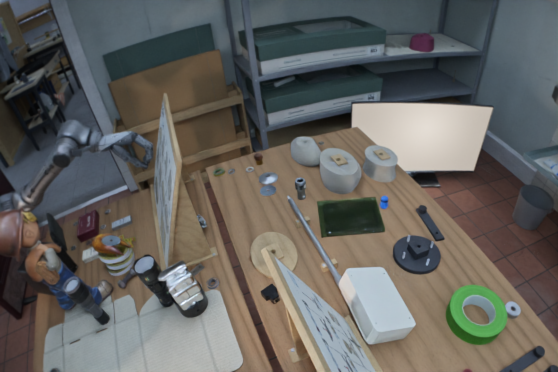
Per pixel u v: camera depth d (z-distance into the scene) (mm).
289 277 500
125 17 1488
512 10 1795
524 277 1902
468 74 2478
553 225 2172
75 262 875
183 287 691
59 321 757
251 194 1021
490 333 701
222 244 901
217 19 1768
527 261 1974
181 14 1640
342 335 599
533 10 1657
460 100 2707
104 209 1009
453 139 2146
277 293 785
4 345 1607
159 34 1674
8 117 2857
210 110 2013
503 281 828
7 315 1735
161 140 849
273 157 1137
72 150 702
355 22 1911
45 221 2253
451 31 2392
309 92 1951
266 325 759
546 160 1734
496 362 702
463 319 722
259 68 1744
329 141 1194
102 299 787
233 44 1932
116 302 789
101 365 688
